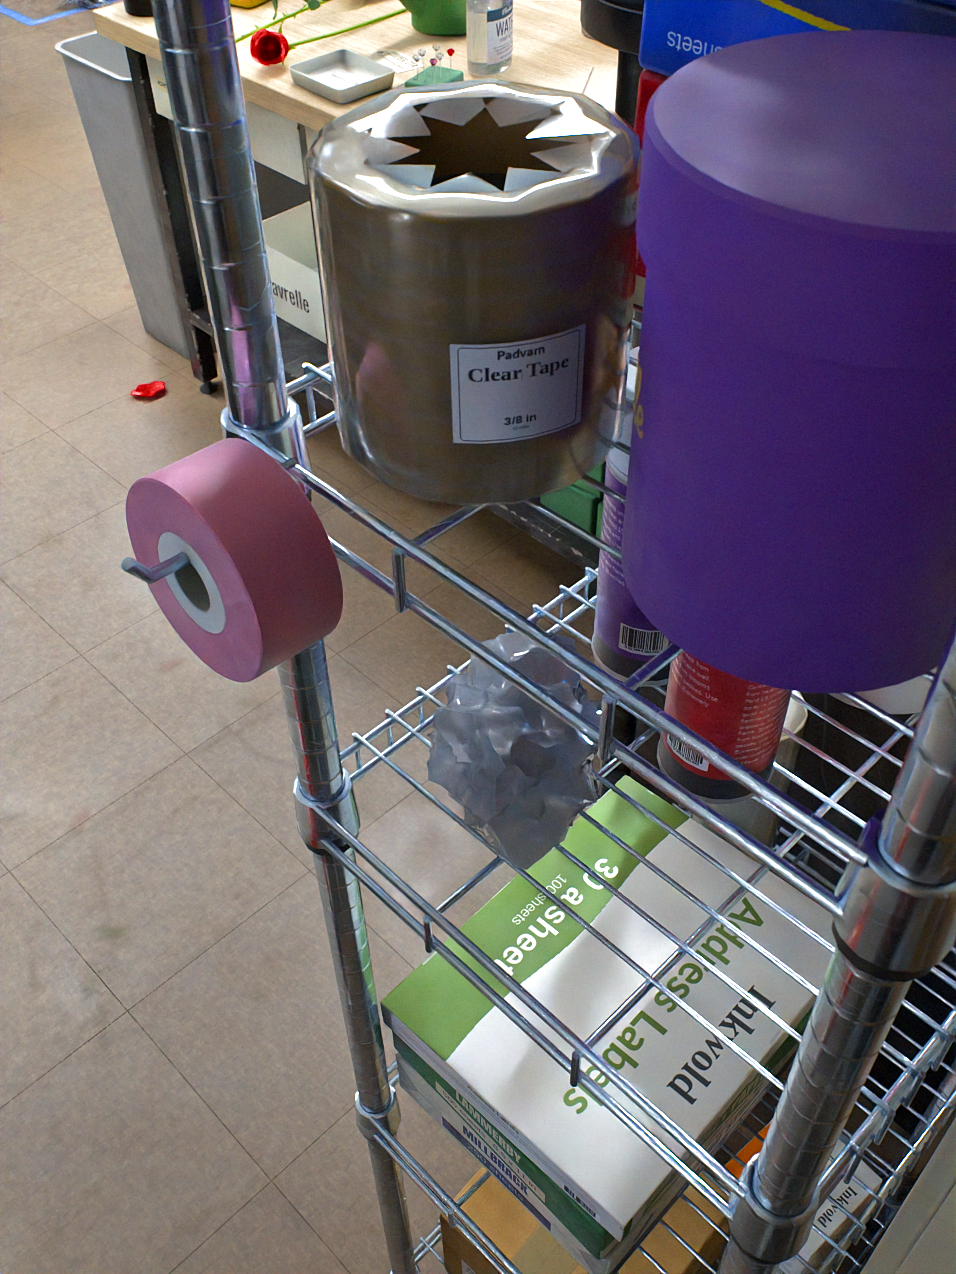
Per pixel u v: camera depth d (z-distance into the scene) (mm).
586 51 1904
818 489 333
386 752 734
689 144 310
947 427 316
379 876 1726
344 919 758
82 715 1950
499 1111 815
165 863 1747
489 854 1750
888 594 358
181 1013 1581
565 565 2189
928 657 386
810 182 294
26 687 1996
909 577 354
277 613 446
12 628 2095
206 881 1724
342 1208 1405
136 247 2566
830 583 355
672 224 315
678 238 314
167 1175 1434
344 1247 1375
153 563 486
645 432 375
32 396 2598
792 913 919
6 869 1743
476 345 405
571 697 627
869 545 344
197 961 1634
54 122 3627
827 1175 529
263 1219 1398
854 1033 401
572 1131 804
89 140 2455
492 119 449
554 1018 580
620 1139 800
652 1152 794
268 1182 1427
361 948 790
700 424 344
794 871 376
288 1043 1549
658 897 931
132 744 1906
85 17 4273
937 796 314
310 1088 1507
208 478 445
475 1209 1157
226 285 452
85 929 1672
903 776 325
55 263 3012
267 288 462
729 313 310
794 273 292
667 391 352
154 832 1786
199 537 441
